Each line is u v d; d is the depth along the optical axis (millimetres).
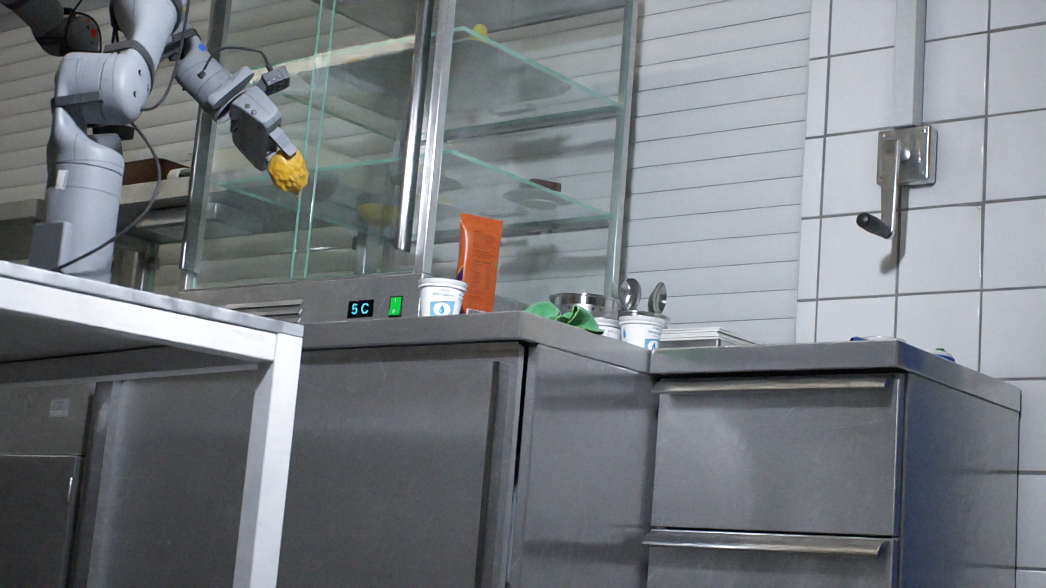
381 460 2476
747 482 2453
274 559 2052
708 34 3318
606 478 2476
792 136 3149
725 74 3274
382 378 2508
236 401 2726
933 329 2794
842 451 2369
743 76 3250
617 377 2513
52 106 2091
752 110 3217
